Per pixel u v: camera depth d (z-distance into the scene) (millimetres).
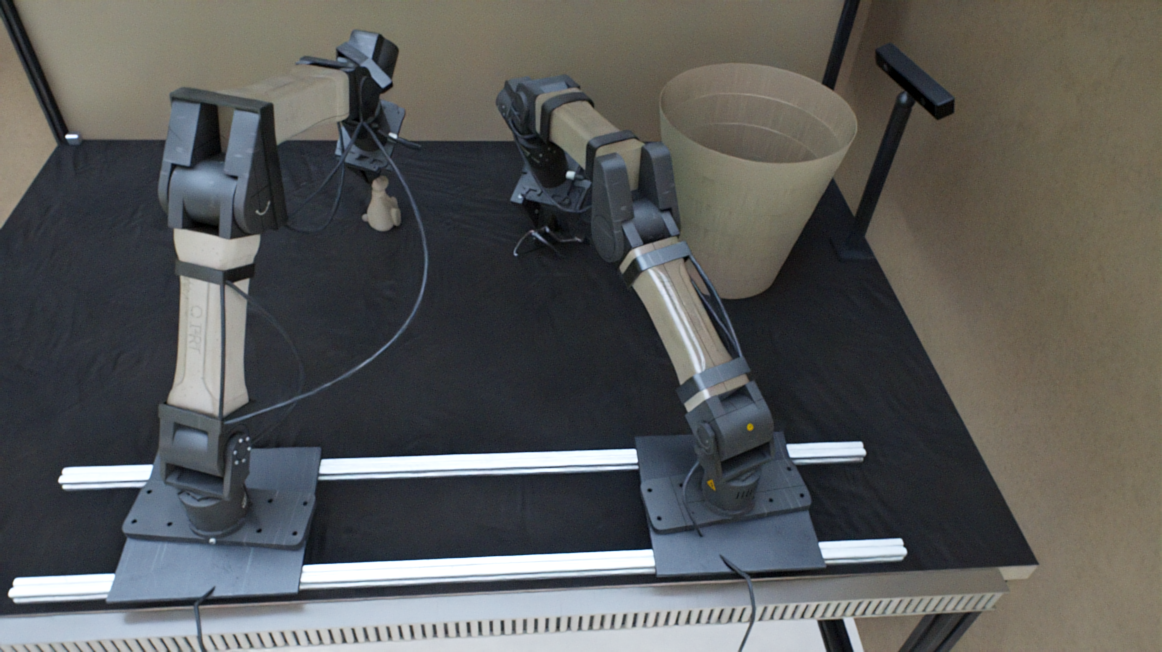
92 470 985
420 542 963
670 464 1031
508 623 916
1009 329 1213
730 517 967
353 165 1154
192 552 909
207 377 828
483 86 1513
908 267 1524
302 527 928
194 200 781
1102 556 1021
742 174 1089
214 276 793
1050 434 1120
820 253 1397
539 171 1204
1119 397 992
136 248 1310
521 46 1466
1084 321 1053
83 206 1379
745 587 948
